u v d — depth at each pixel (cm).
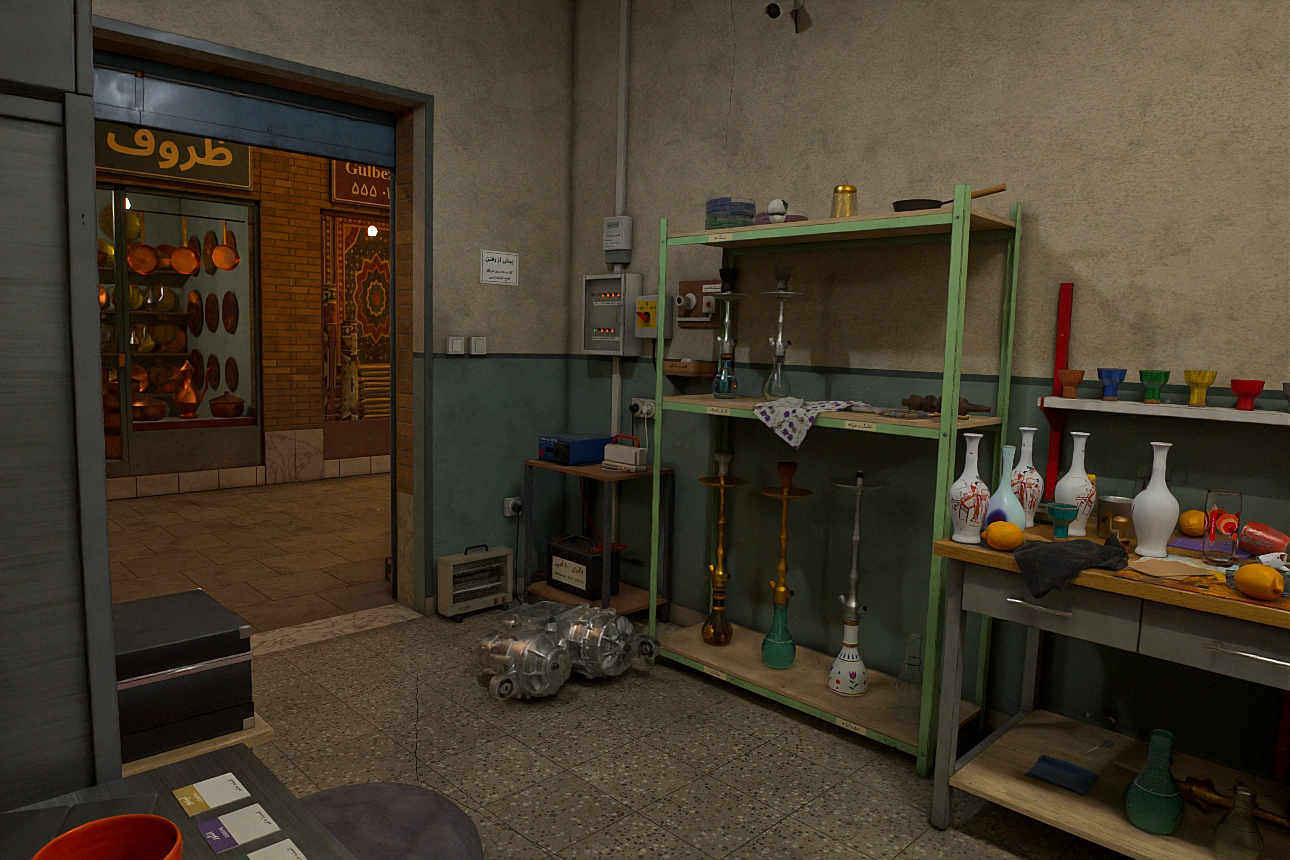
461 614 385.5
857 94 301.0
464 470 389.6
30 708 79.3
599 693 303.7
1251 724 224.4
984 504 209.0
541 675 285.0
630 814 226.1
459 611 376.4
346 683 305.4
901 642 300.6
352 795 206.6
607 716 285.2
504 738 267.3
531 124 397.7
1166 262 233.7
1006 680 273.5
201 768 83.8
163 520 553.3
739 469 350.4
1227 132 221.2
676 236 310.1
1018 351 265.2
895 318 295.5
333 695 294.8
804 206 320.1
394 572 403.7
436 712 284.3
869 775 249.6
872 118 297.3
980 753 231.9
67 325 78.8
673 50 363.8
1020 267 263.2
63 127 76.6
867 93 298.1
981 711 273.9
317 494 657.9
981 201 270.9
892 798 237.0
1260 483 220.5
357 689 300.5
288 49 315.1
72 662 81.6
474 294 384.4
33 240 76.2
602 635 300.5
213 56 299.3
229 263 684.8
